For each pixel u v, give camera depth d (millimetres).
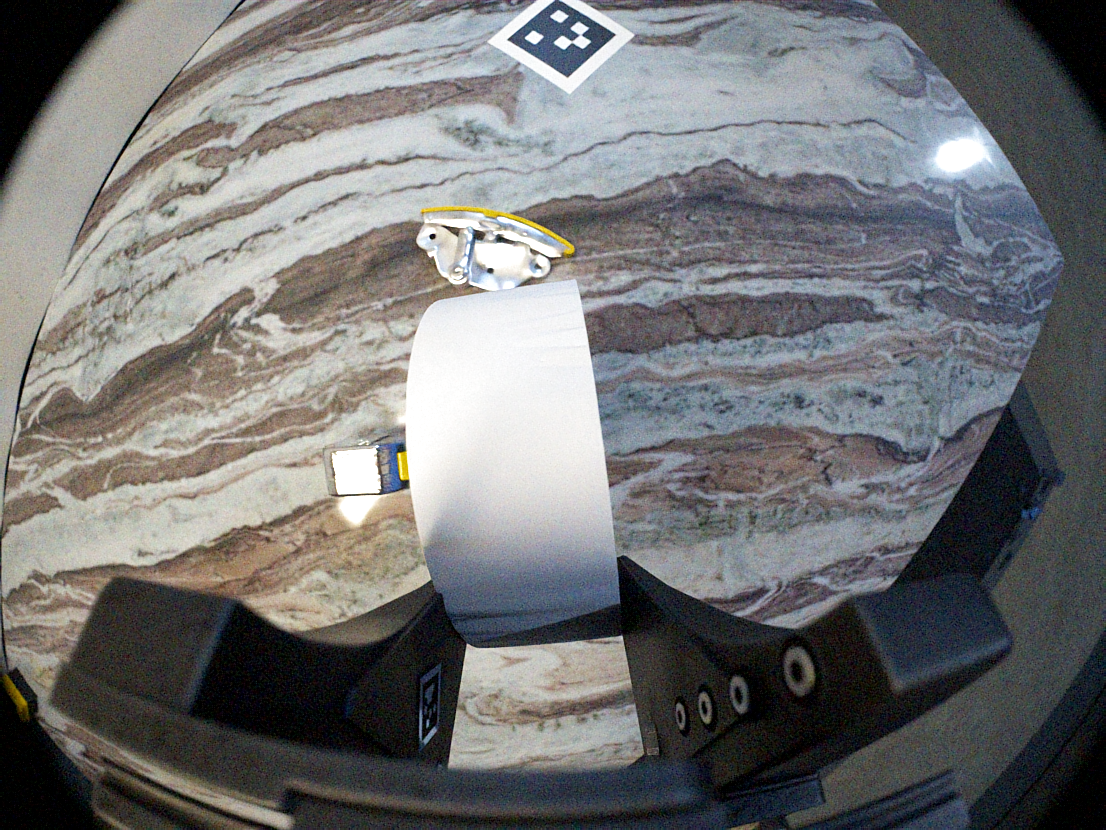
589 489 95
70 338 283
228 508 317
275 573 327
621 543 338
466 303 121
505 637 114
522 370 100
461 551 97
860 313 324
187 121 266
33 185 180
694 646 72
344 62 272
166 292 288
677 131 297
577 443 95
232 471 313
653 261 310
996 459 1247
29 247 212
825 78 293
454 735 357
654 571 343
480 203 298
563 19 278
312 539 324
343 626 72
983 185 312
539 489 95
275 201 286
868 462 342
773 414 331
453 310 118
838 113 298
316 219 291
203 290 291
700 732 67
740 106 295
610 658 352
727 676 59
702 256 311
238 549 322
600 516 95
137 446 304
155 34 196
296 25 261
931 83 295
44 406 289
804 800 56
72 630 324
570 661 350
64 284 274
